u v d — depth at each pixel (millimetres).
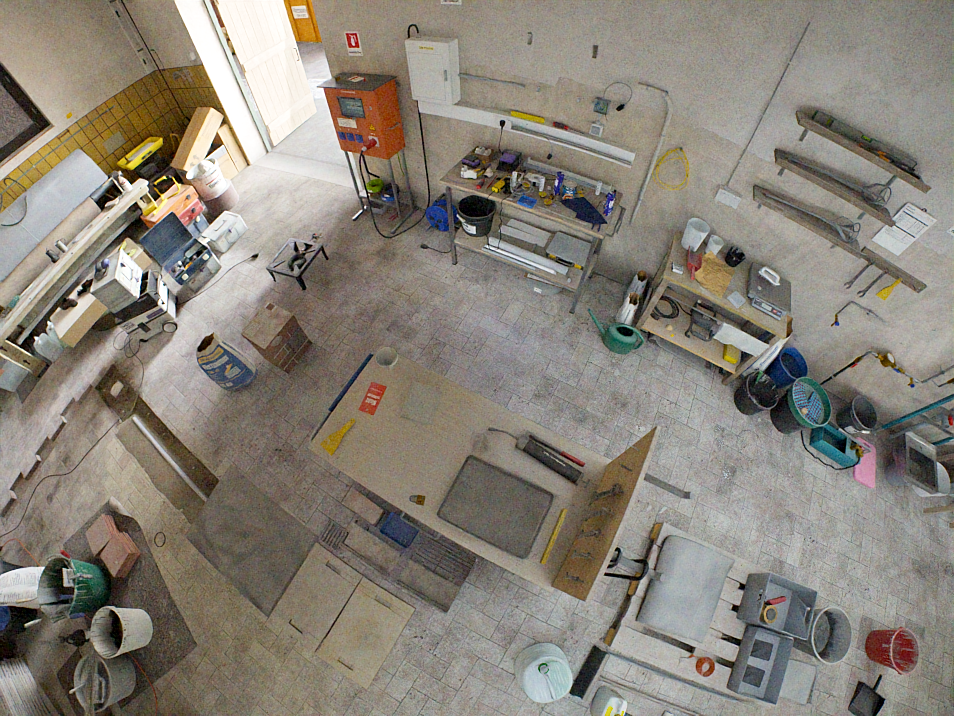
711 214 2049
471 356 2731
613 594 1954
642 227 2448
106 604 1870
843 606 1700
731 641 1728
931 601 1578
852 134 1157
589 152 2133
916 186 1046
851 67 983
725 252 2198
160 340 2948
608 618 1889
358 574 2050
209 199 3523
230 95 3420
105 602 1857
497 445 1570
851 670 1493
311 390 2651
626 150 1990
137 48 2950
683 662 1607
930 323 1507
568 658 1796
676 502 2181
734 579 1793
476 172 2335
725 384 2527
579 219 2162
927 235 1231
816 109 1211
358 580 2033
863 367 2076
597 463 1514
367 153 2783
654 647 1669
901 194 1202
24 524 2104
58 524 2128
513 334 2805
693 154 1810
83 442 2480
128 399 2759
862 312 1807
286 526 2199
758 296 1936
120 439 2493
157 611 1886
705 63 1367
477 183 2352
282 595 2011
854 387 2251
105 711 1512
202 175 3236
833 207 1502
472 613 1952
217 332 2944
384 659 1812
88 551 2043
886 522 1911
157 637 1801
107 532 2029
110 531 2044
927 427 1980
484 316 2888
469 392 1686
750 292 1963
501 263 3135
